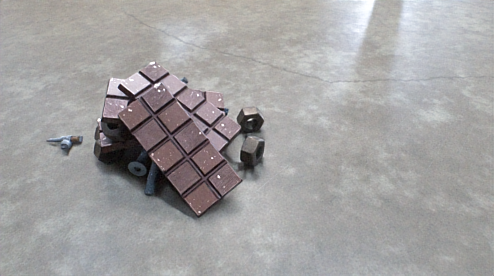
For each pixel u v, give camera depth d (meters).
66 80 0.567
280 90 0.517
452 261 0.294
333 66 0.569
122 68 0.593
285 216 0.337
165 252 0.311
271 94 0.510
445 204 0.341
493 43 0.610
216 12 0.789
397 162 0.389
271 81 0.539
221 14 0.778
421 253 0.301
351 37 0.655
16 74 0.589
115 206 0.355
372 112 0.465
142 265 0.302
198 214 0.331
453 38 0.634
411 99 0.486
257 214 0.340
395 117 0.455
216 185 0.338
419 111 0.463
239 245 0.314
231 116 0.470
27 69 0.603
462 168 0.378
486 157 0.390
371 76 0.540
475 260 0.295
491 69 0.541
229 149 0.418
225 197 0.359
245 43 0.652
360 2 0.805
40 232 0.333
